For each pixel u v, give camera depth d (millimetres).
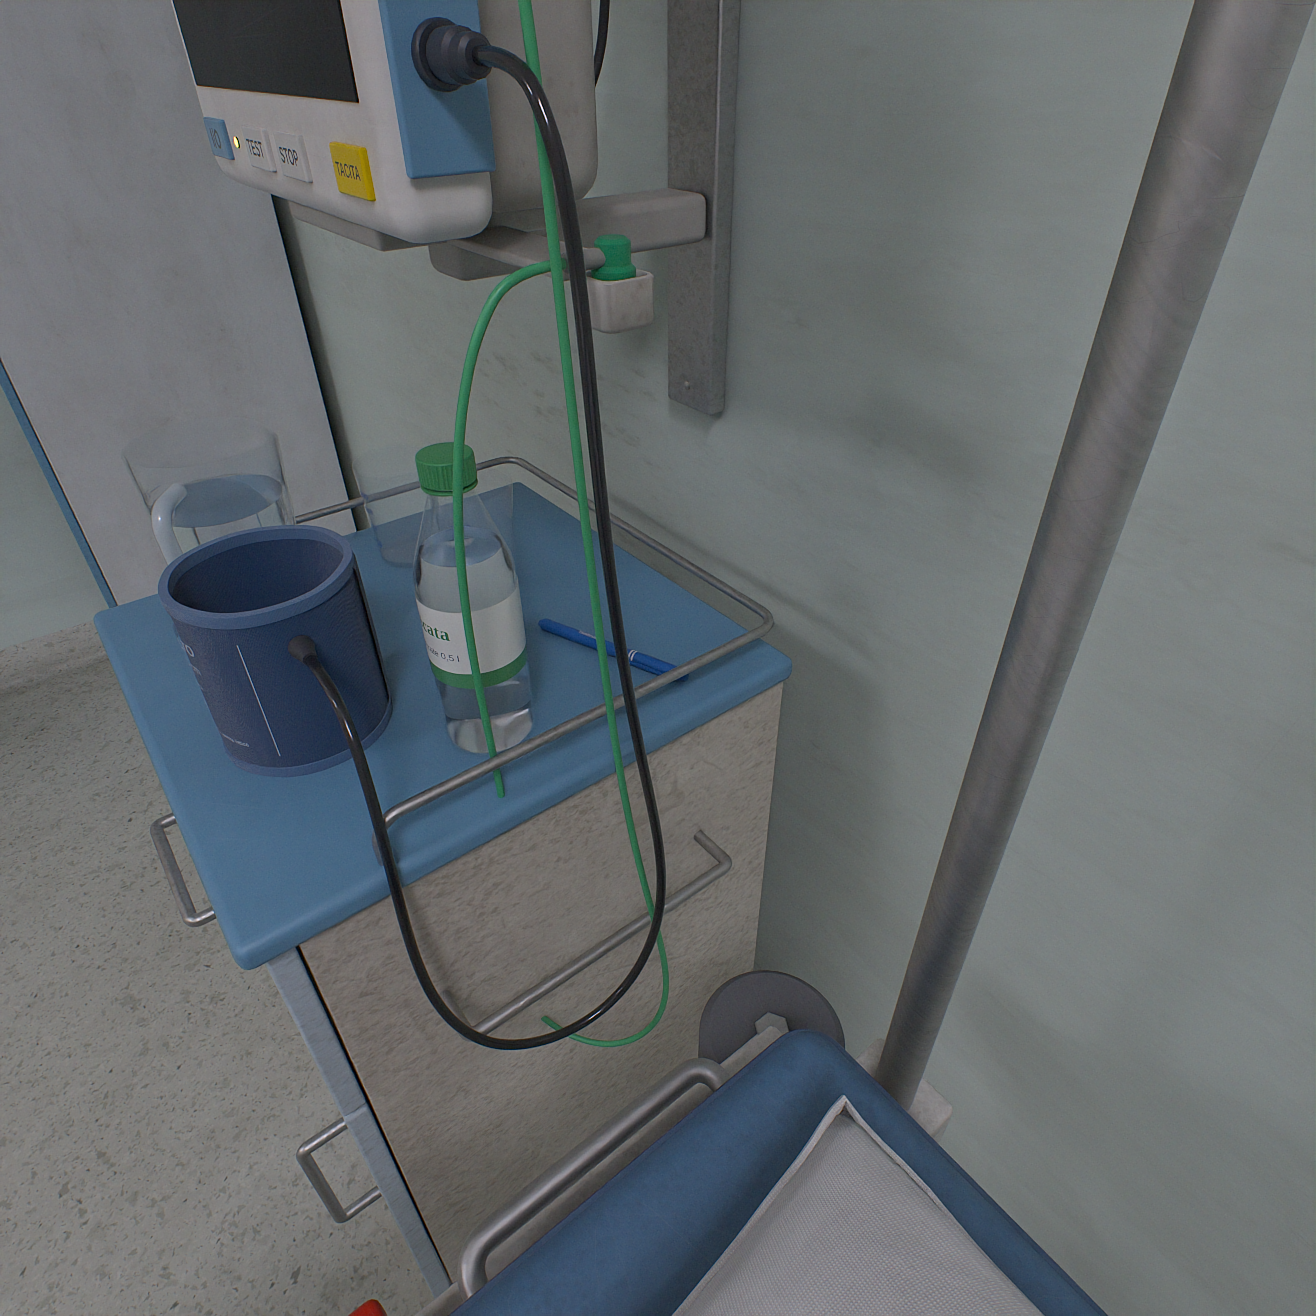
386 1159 652
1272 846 504
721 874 677
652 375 814
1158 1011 618
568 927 654
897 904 823
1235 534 455
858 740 775
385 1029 572
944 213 517
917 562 639
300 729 541
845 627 731
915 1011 437
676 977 816
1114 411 243
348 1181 1131
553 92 421
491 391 1104
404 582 760
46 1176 1139
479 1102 695
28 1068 1260
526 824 562
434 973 576
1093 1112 714
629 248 390
